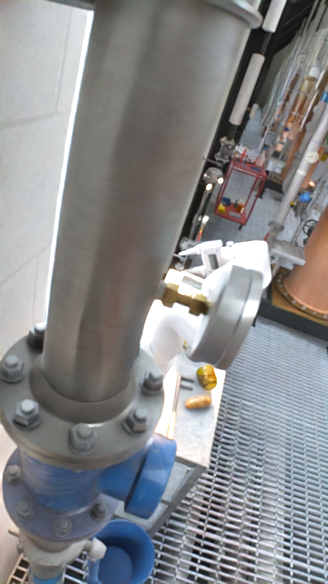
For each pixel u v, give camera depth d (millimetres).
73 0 291
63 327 335
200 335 318
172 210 274
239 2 183
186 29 190
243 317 292
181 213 291
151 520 1623
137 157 235
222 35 200
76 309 316
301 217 3155
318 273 3080
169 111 219
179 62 201
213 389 1512
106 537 1529
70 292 310
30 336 460
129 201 254
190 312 341
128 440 394
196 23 189
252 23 206
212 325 296
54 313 339
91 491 503
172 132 229
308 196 2885
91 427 374
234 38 209
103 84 216
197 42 196
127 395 425
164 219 275
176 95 214
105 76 213
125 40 197
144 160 237
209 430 1340
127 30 194
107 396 396
